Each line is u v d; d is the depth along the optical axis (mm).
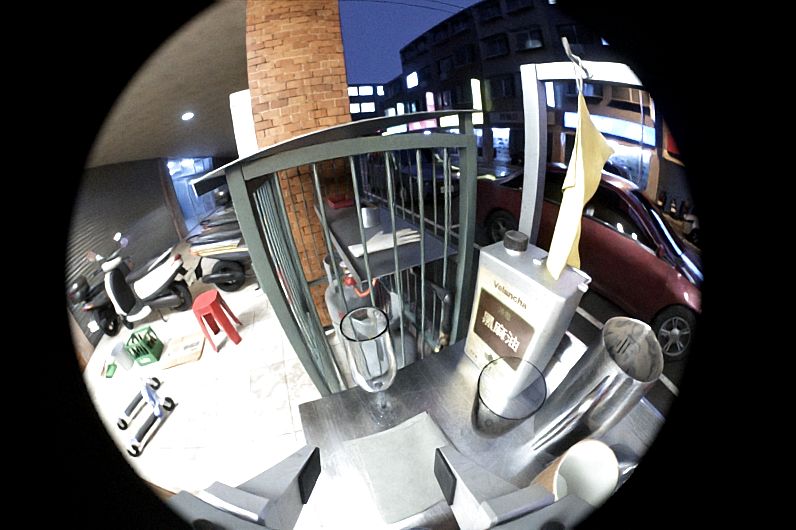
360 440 293
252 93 875
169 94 1513
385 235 699
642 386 100
